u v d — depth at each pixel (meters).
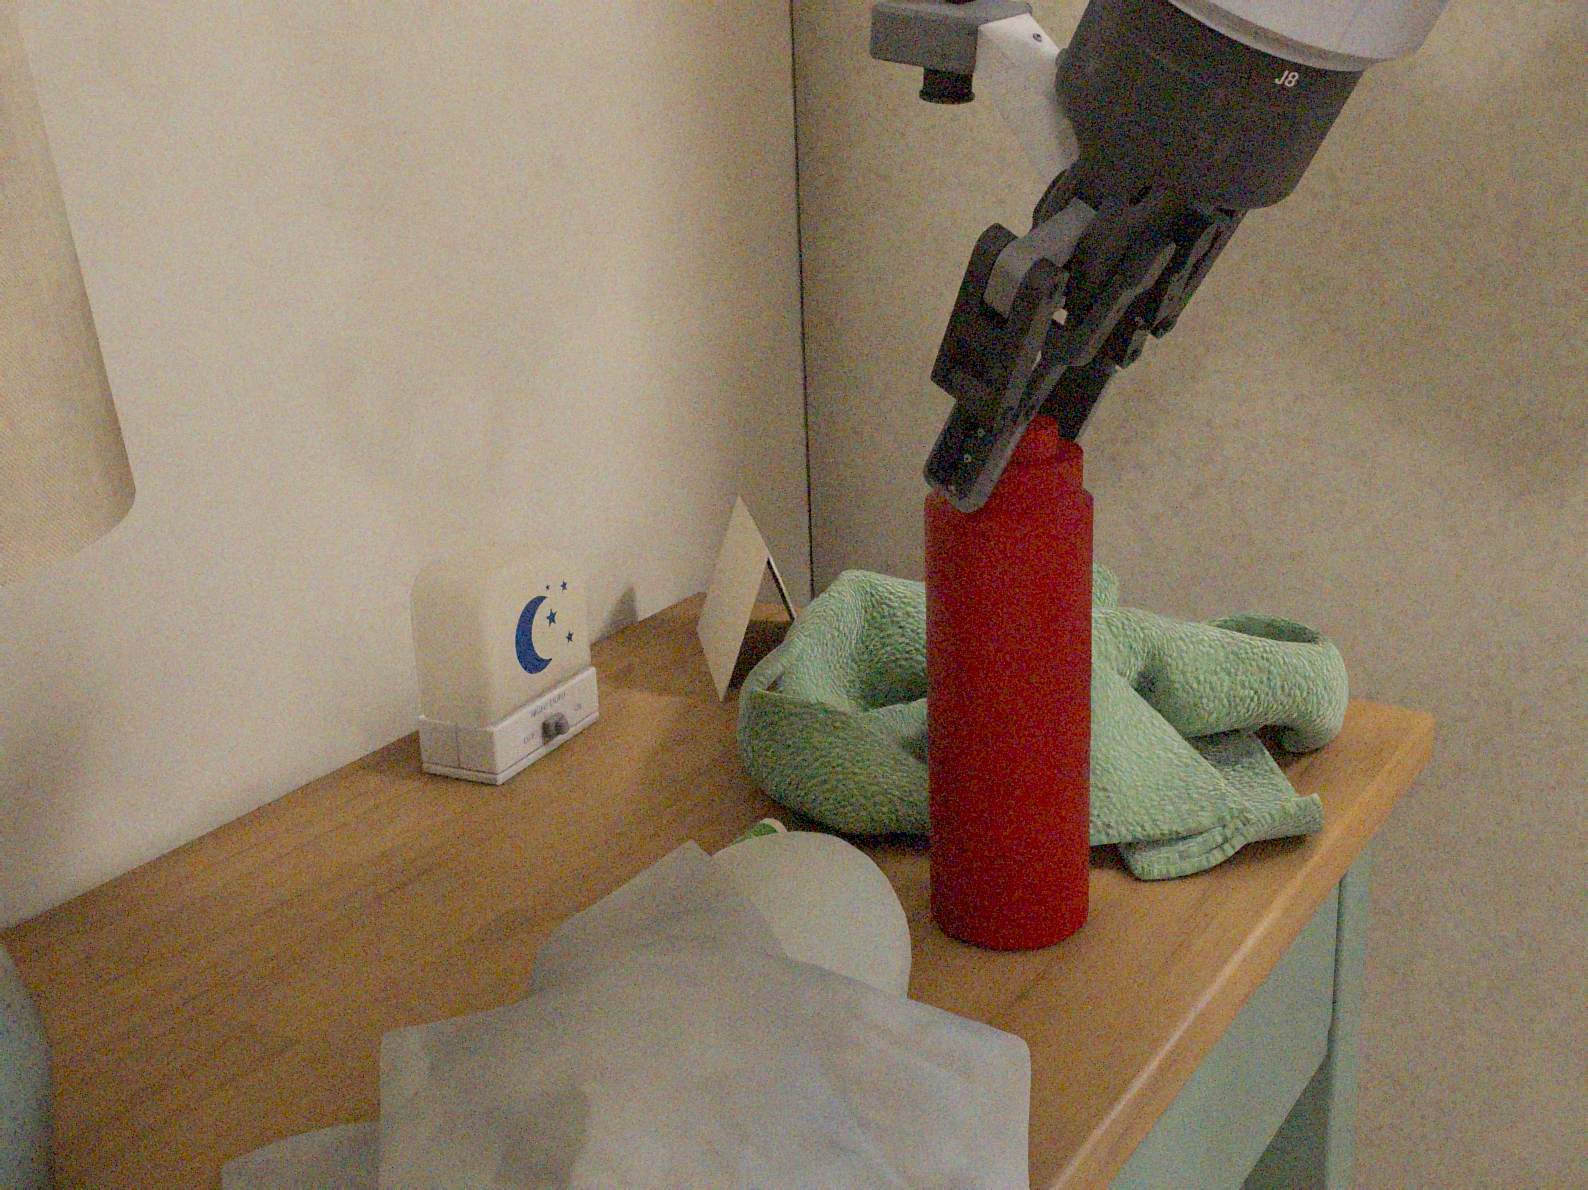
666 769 0.799
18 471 0.406
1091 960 0.632
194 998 0.632
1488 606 0.924
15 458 0.405
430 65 0.812
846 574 0.816
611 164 0.925
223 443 0.745
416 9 0.801
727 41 0.993
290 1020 0.616
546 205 0.889
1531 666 0.922
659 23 0.942
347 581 0.813
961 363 0.544
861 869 0.543
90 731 0.711
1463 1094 1.007
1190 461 0.986
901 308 1.053
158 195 0.703
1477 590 0.925
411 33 0.800
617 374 0.953
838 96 1.036
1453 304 0.892
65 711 0.700
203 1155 0.546
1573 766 0.925
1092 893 0.678
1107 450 1.010
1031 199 0.992
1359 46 0.472
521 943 0.659
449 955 0.653
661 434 0.991
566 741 0.833
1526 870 0.952
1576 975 0.954
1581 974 0.953
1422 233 0.891
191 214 0.717
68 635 0.696
